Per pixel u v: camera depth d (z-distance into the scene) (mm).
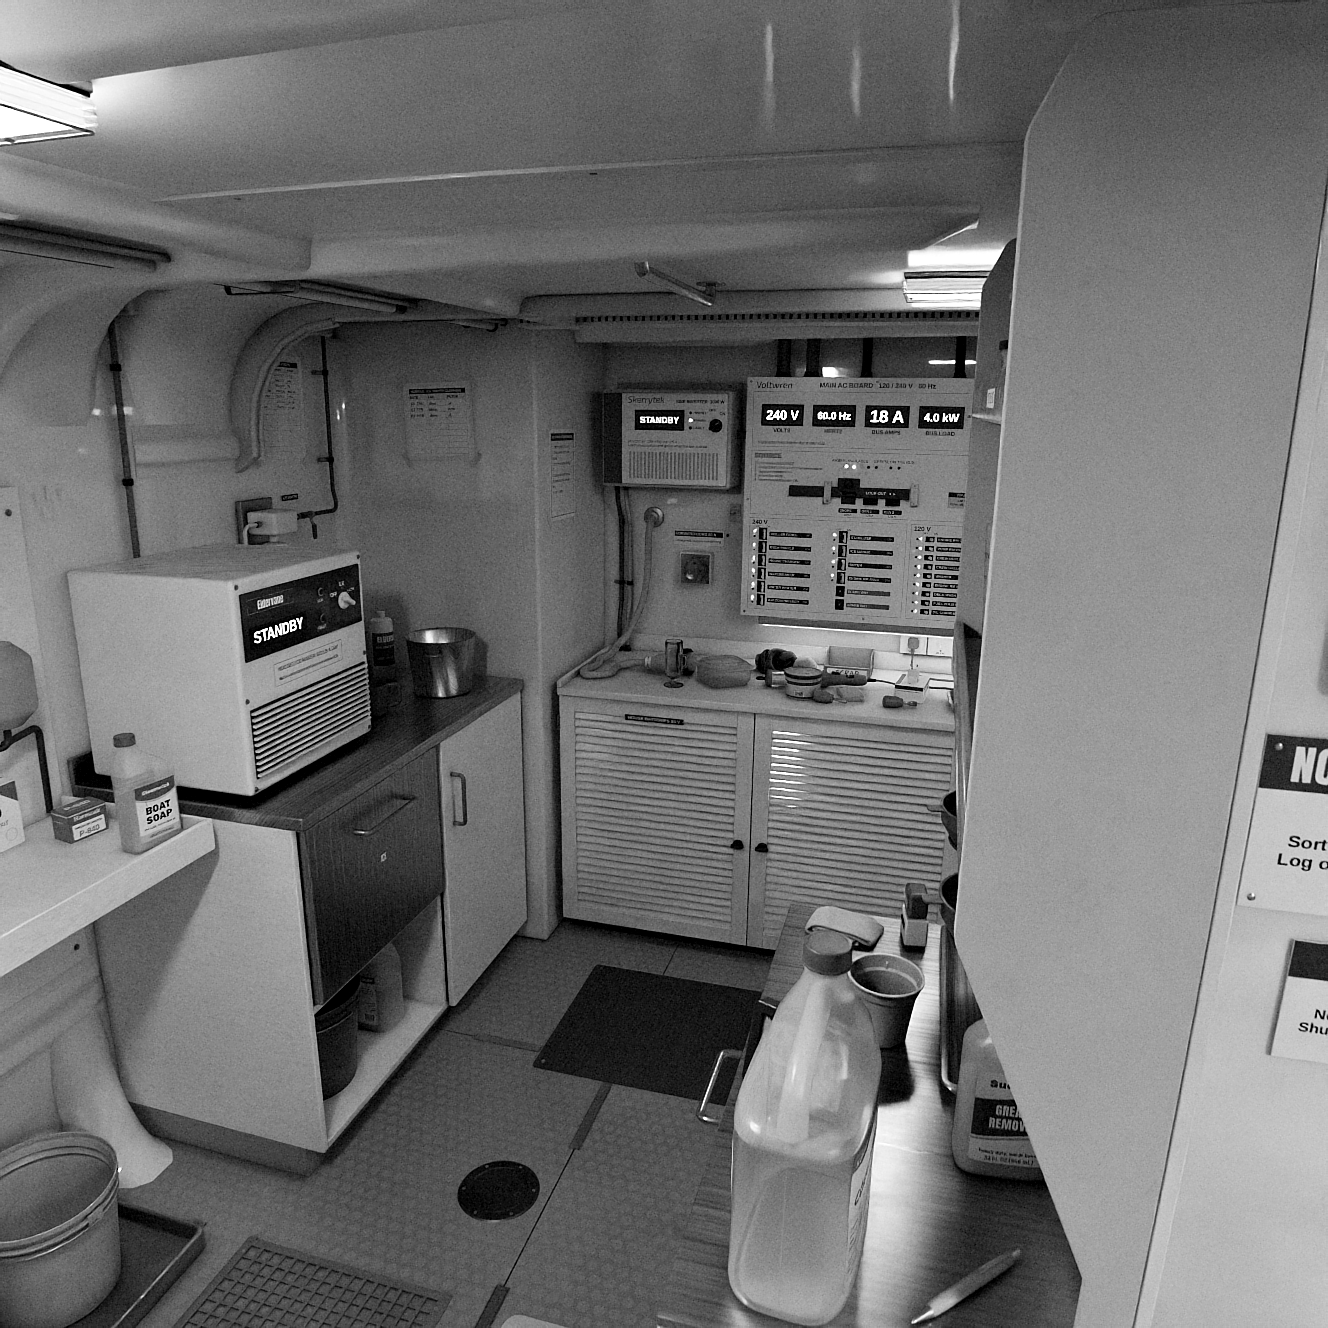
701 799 2991
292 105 799
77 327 1934
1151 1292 687
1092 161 534
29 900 1680
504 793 2912
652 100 786
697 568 3321
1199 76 510
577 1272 1951
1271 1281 890
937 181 1053
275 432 2671
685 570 3333
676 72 719
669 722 2953
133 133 875
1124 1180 672
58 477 2011
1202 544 565
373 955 2256
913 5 589
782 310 2055
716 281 1927
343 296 2044
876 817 2853
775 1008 1098
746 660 3359
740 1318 819
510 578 2918
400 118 838
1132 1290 691
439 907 2608
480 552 2925
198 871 2053
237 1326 1812
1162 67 514
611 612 3499
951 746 2733
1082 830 624
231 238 1305
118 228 1132
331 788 2098
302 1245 2001
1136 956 633
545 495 2889
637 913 3148
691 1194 2156
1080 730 609
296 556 2204
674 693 2964
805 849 2939
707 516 3319
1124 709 599
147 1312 1828
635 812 3070
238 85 746
